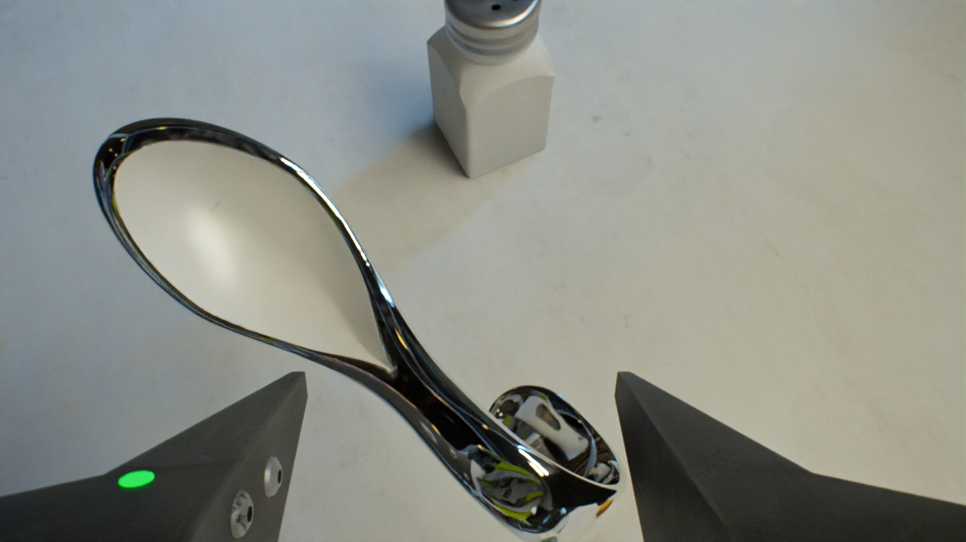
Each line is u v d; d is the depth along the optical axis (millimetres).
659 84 373
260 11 399
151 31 393
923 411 296
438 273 326
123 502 81
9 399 302
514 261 328
